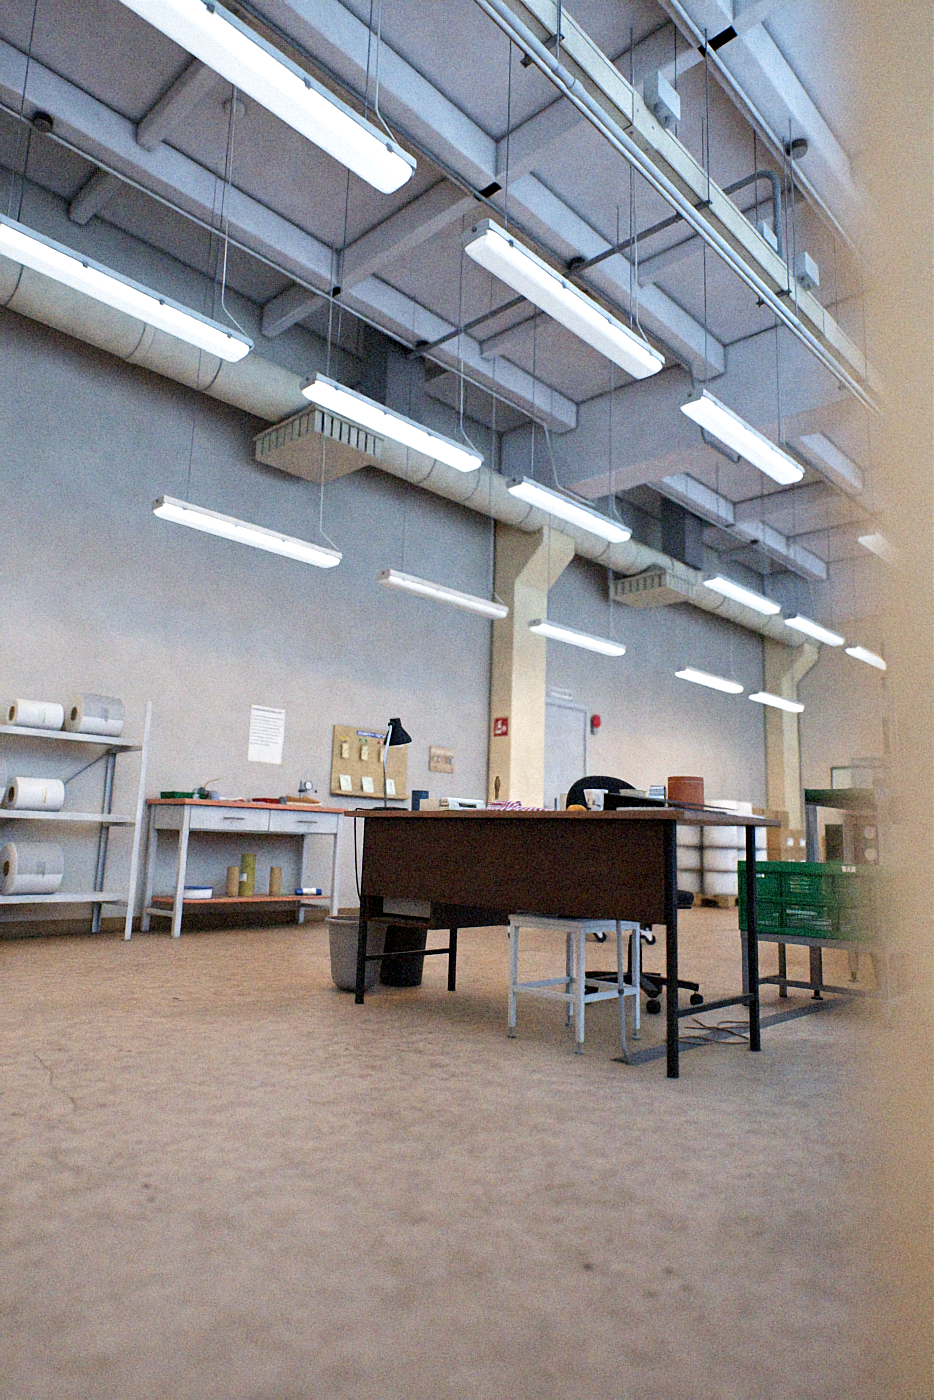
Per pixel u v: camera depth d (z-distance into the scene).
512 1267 1.337
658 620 10.812
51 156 5.410
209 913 6.051
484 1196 1.602
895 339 0.145
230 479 6.499
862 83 0.157
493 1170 1.730
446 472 7.254
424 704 7.745
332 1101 2.146
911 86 0.149
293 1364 1.074
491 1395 1.026
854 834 4.565
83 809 5.490
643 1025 3.185
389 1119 2.023
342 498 7.274
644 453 7.608
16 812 4.902
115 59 4.714
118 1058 2.483
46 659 5.410
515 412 8.435
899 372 0.144
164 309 3.862
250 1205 1.529
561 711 9.199
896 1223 0.129
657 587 9.291
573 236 5.690
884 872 0.137
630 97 3.600
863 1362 1.118
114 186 5.466
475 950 5.216
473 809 3.143
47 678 5.404
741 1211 1.573
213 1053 2.575
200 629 6.203
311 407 5.972
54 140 4.962
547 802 8.887
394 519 7.687
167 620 6.024
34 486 5.454
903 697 0.137
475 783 8.131
